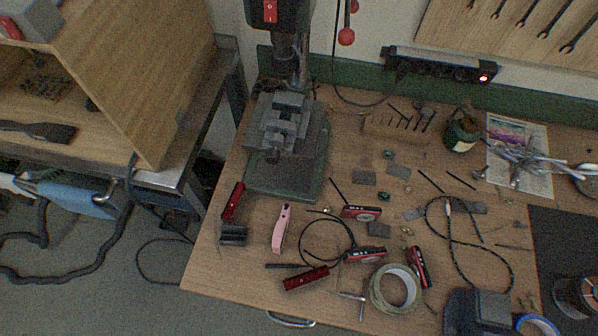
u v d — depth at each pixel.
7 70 0.850
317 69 0.936
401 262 0.714
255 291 0.681
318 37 0.857
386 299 0.675
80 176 1.409
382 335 0.642
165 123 0.726
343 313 0.661
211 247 0.727
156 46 0.632
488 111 0.933
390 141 0.877
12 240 1.526
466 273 0.703
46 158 0.747
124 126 0.582
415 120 0.915
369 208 0.717
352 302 0.672
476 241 0.740
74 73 0.450
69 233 1.548
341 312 0.662
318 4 0.772
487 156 0.856
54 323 1.349
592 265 0.710
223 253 0.720
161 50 0.652
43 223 1.382
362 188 0.805
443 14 0.703
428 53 0.809
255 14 0.384
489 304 0.587
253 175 0.785
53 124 0.763
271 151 0.574
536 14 0.656
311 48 0.895
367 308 0.666
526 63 0.786
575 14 0.637
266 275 0.698
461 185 0.812
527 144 0.832
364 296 0.669
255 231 0.747
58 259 1.485
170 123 0.749
